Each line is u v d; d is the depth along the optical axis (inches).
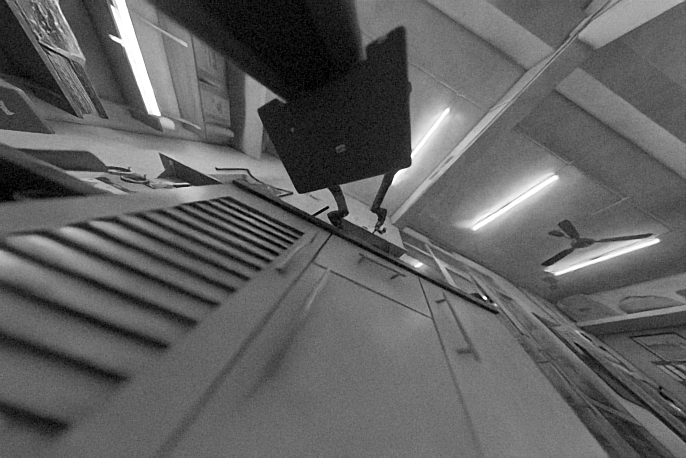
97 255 7.00
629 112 49.76
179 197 11.63
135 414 4.26
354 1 8.18
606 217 74.85
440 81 59.96
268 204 16.72
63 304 5.49
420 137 72.63
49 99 30.47
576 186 70.25
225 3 6.37
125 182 28.62
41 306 5.18
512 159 69.67
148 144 42.60
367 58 11.25
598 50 43.40
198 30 7.07
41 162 10.39
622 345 84.64
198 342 5.93
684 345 72.11
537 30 43.71
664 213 68.84
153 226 9.10
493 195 80.52
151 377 4.85
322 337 8.12
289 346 6.03
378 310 11.43
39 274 5.65
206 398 5.35
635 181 64.67
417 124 69.94
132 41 30.59
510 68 54.39
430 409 7.66
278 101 14.50
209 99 48.71
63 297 5.40
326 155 16.22
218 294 7.67
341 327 9.04
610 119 54.67
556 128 60.65
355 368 7.63
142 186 29.66
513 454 7.70
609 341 88.50
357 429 5.96
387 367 8.37
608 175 65.48
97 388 4.44
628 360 81.02
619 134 57.83
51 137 29.36
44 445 3.61
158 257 8.08
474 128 65.23
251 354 6.33
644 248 79.22
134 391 4.53
